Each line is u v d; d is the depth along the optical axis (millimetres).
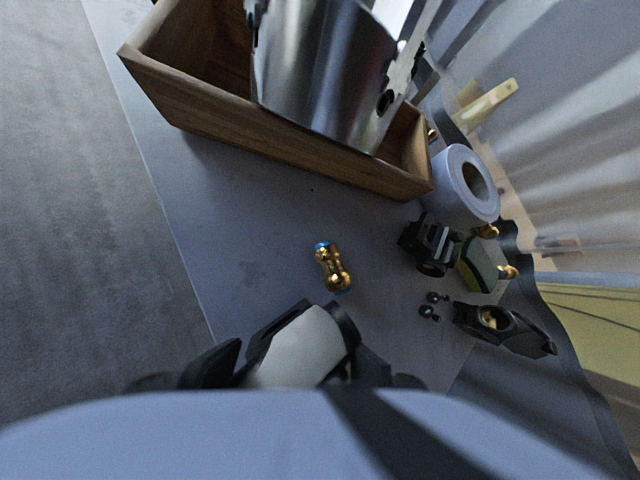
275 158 160
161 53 104
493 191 260
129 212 635
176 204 122
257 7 72
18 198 530
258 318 126
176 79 97
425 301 206
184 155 132
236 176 146
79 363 501
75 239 560
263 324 126
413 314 192
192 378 51
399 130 249
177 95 106
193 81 101
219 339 113
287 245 150
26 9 656
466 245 238
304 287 147
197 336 628
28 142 570
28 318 483
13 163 544
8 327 466
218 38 159
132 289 587
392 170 163
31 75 615
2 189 521
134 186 660
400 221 224
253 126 125
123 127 694
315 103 83
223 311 118
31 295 495
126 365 538
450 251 182
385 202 221
